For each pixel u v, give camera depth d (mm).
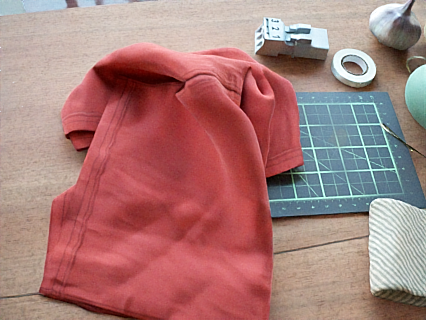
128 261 336
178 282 330
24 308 316
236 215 355
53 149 386
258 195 343
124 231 349
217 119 342
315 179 392
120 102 403
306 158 402
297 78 453
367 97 447
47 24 461
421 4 539
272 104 386
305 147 408
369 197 388
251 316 319
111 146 373
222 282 330
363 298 344
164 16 482
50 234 344
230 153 345
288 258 356
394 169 405
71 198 352
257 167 345
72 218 348
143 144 381
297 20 498
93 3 1998
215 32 476
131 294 324
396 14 459
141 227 352
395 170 405
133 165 368
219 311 322
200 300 324
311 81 453
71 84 423
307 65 464
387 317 338
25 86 418
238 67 387
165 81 417
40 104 409
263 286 329
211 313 321
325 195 385
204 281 331
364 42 491
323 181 392
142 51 375
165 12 485
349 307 340
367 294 346
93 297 322
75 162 381
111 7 482
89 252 337
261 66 419
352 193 388
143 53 374
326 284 347
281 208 375
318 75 458
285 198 380
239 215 352
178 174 377
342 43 487
